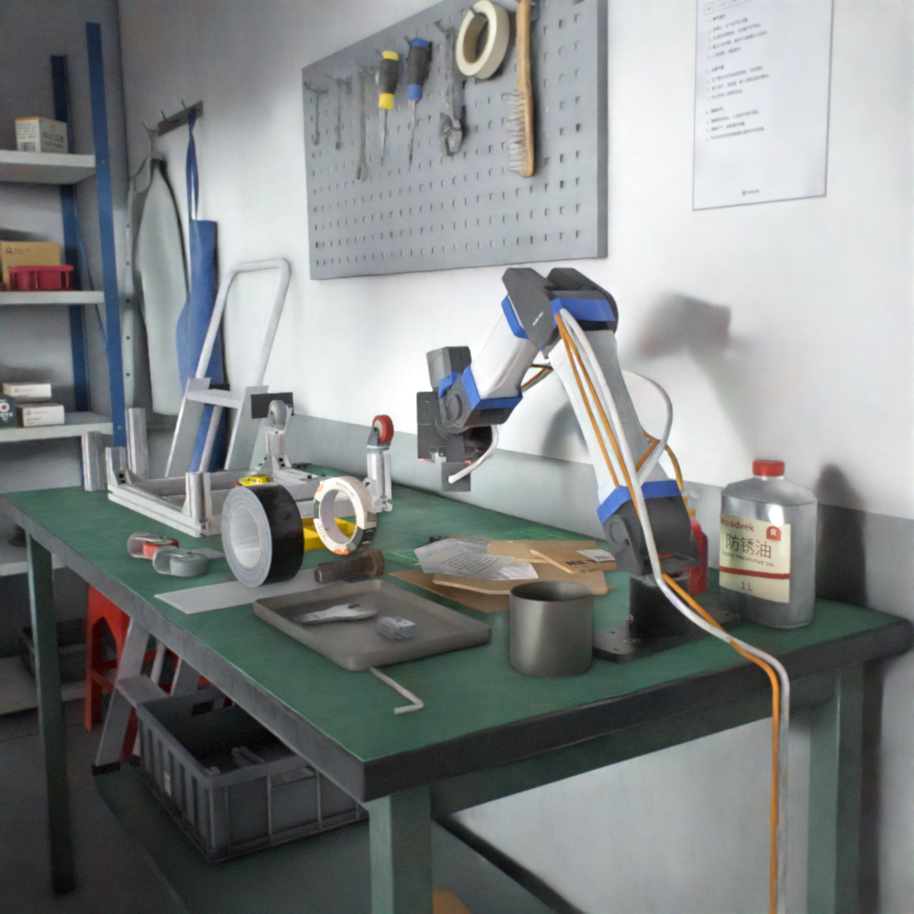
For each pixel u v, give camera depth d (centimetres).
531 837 189.7
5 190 340.2
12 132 339.5
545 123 165.3
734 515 121.2
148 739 221.6
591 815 174.3
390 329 216.7
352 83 216.7
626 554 112.7
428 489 209.5
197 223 292.4
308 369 251.9
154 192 320.2
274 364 268.9
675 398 149.5
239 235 280.9
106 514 193.8
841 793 121.7
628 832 166.7
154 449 362.5
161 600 134.5
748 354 137.6
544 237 167.9
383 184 209.7
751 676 107.6
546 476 176.5
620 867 169.2
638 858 165.2
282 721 98.4
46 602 220.2
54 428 311.9
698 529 129.5
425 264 199.0
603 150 156.3
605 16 154.0
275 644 115.7
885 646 118.3
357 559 142.4
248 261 277.3
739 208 136.8
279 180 256.3
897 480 120.8
